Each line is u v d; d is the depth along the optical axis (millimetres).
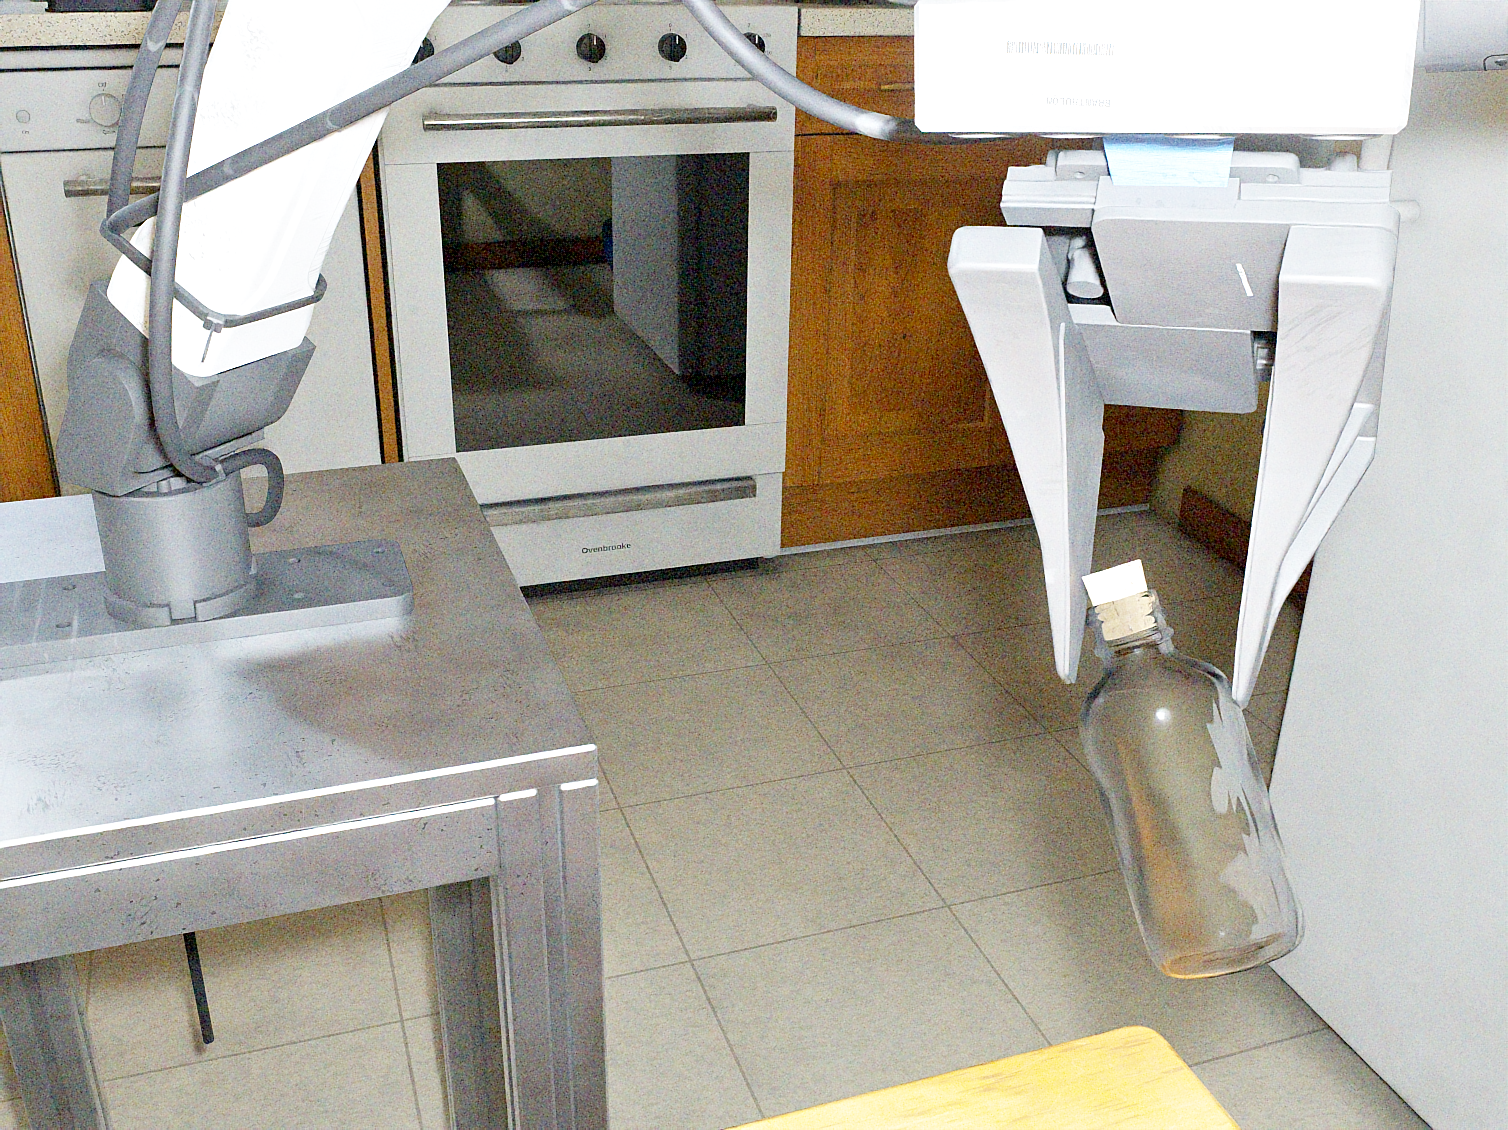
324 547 700
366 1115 1328
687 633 2242
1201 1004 1488
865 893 1651
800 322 2293
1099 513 2722
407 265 2003
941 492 2587
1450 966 1231
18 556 707
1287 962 1447
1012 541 2600
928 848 1734
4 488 1989
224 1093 1348
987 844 1743
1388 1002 1311
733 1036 1434
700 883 1662
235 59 496
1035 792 1850
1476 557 1153
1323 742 1357
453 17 1901
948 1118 369
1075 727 2002
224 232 527
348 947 1545
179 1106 1331
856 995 1493
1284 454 318
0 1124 1303
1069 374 338
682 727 1982
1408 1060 1294
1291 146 324
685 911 1615
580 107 1996
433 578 693
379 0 468
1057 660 364
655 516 2297
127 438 568
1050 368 328
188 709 575
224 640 630
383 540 709
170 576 615
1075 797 1841
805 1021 1456
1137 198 300
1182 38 256
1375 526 1258
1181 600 2386
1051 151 320
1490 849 1173
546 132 1994
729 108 2011
